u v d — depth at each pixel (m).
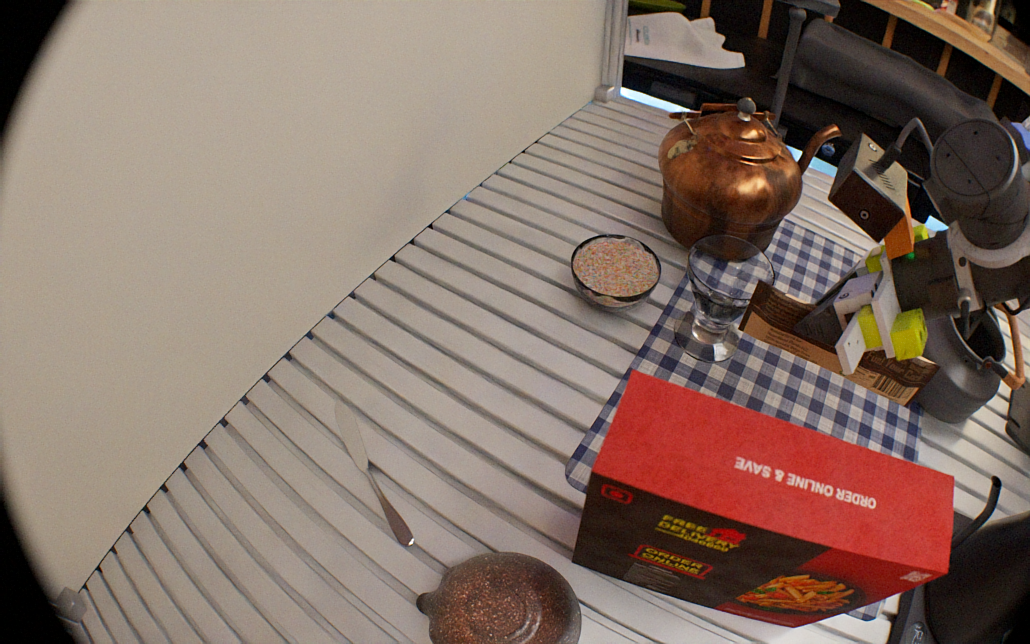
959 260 0.243
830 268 0.629
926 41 0.901
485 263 0.627
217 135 0.348
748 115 0.536
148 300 0.347
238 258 0.426
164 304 0.365
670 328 0.560
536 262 0.628
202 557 0.373
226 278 0.422
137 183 0.296
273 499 0.423
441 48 0.533
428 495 0.437
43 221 0.225
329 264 0.544
